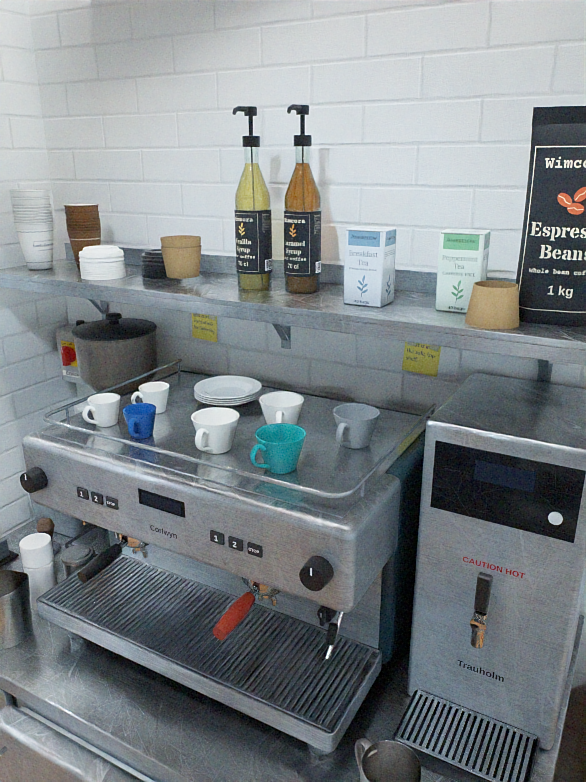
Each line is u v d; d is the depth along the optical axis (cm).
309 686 113.2
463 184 117.4
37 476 119.5
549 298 99.8
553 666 103.1
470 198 117.6
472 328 99.5
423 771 105.5
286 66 127.1
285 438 110.2
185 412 132.3
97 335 147.5
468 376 128.0
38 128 161.9
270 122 132.3
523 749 108.9
